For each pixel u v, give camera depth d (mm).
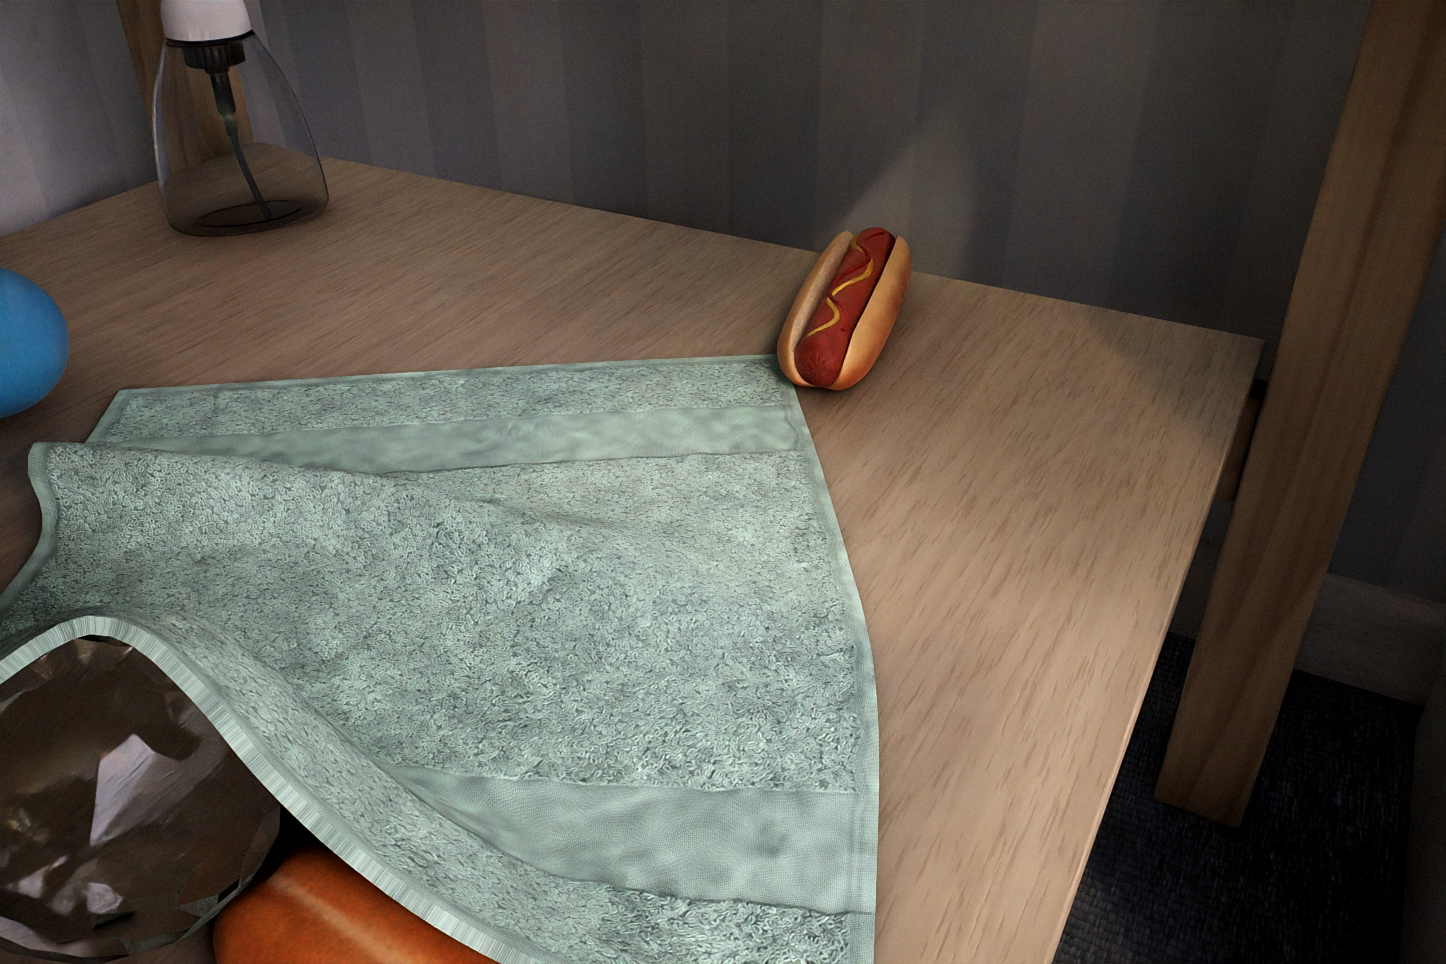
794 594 407
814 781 337
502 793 333
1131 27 658
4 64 788
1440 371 669
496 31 858
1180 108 666
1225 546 592
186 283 639
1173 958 607
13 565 430
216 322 598
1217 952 609
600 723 356
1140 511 455
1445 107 458
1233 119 656
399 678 373
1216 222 687
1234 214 680
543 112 873
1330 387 530
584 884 302
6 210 814
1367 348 514
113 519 435
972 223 757
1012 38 690
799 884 307
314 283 638
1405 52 455
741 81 785
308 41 947
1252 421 569
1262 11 624
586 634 388
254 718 269
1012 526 447
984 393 533
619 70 825
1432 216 478
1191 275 708
